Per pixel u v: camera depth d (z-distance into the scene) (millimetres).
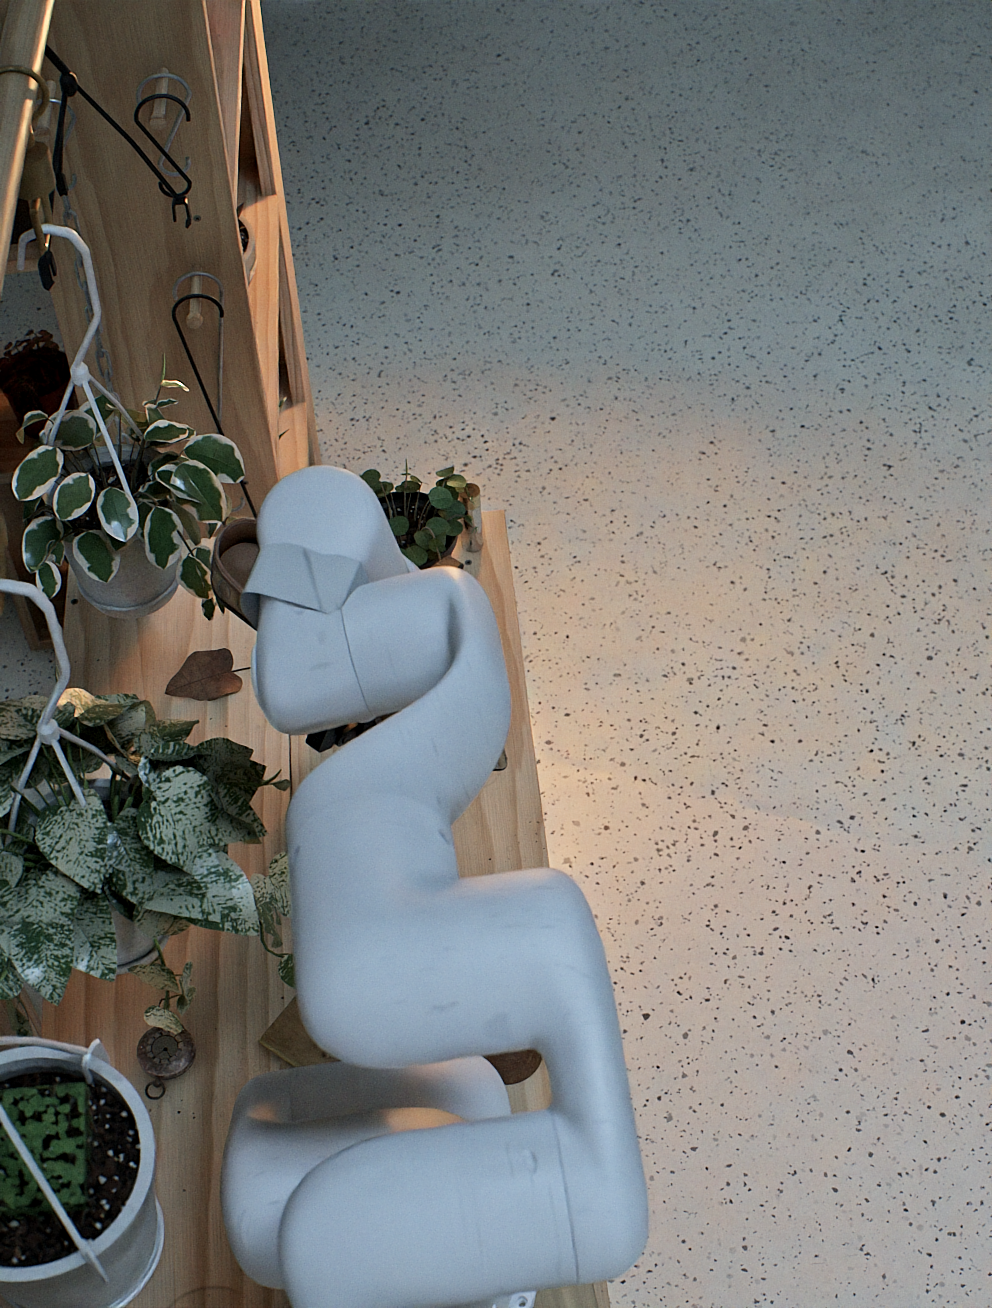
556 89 3624
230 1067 1505
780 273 3296
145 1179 980
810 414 3076
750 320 3214
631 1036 2377
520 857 1641
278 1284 1031
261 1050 1516
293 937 900
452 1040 869
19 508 2628
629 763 2634
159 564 1427
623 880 2517
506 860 1638
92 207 1658
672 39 3753
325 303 3201
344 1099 1133
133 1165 999
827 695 2722
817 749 2662
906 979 2444
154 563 1423
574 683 2715
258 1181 1017
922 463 3019
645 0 3845
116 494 1405
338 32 3735
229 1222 1021
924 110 3635
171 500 1448
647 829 2568
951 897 2523
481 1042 875
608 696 2703
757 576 2855
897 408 3095
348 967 854
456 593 1054
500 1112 1152
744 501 2949
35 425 2443
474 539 1839
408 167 3449
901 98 3657
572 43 3730
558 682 2715
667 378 3114
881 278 3301
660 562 2863
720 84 3657
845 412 3083
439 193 3402
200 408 1874
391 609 1056
